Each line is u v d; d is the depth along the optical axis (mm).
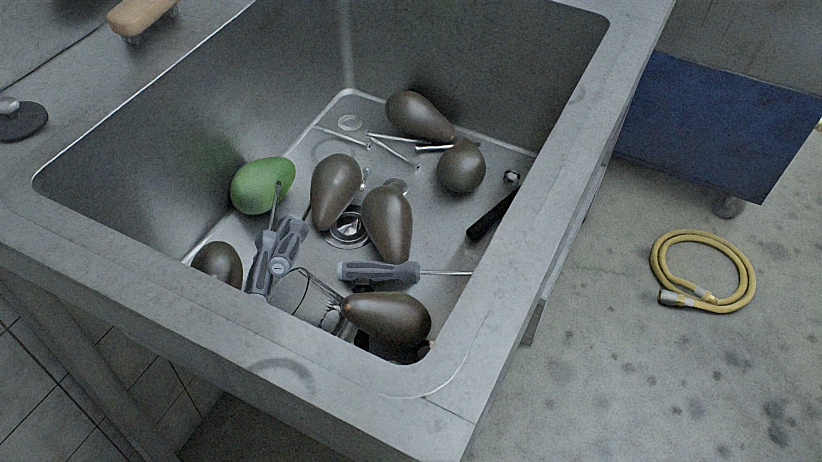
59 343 784
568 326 1491
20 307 720
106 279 498
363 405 434
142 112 659
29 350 821
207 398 1310
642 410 1361
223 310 480
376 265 772
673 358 1442
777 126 1448
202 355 476
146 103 660
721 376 1416
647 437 1323
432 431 423
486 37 850
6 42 627
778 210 1739
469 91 925
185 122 723
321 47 932
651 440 1319
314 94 960
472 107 942
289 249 715
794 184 1804
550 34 803
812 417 1359
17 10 625
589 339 1469
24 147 591
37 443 900
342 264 780
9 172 569
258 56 803
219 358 462
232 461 1276
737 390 1395
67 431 949
